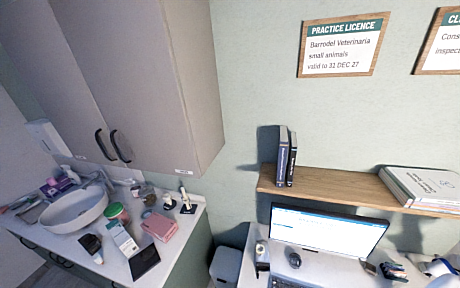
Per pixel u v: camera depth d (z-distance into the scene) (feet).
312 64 1.954
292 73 2.112
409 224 2.731
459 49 1.514
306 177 2.481
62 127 2.399
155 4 1.207
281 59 2.068
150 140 1.978
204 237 4.207
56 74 1.878
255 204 3.595
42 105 2.271
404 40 1.644
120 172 4.506
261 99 2.400
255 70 2.223
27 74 2.031
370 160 2.382
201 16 1.814
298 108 2.312
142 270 2.668
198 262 3.948
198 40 1.792
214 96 2.342
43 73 1.935
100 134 2.209
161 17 1.242
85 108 2.030
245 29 2.014
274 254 3.207
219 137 2.662
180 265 3.145
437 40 1.533
